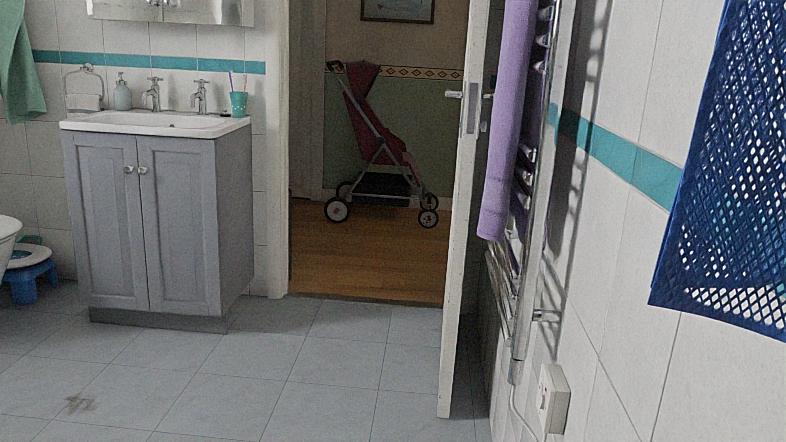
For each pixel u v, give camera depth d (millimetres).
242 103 2340
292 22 3934
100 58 2398
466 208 1652
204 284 2207
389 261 3190
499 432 1646
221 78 2388
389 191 3752
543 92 936
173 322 2315
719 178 328
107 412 1800
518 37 984
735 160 323
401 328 2452
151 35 2355
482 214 1104
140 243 2166
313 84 4032
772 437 402
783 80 303
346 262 3140
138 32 2355
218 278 2186
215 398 1907
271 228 2554
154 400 1875
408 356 2236
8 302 2463
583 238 932
